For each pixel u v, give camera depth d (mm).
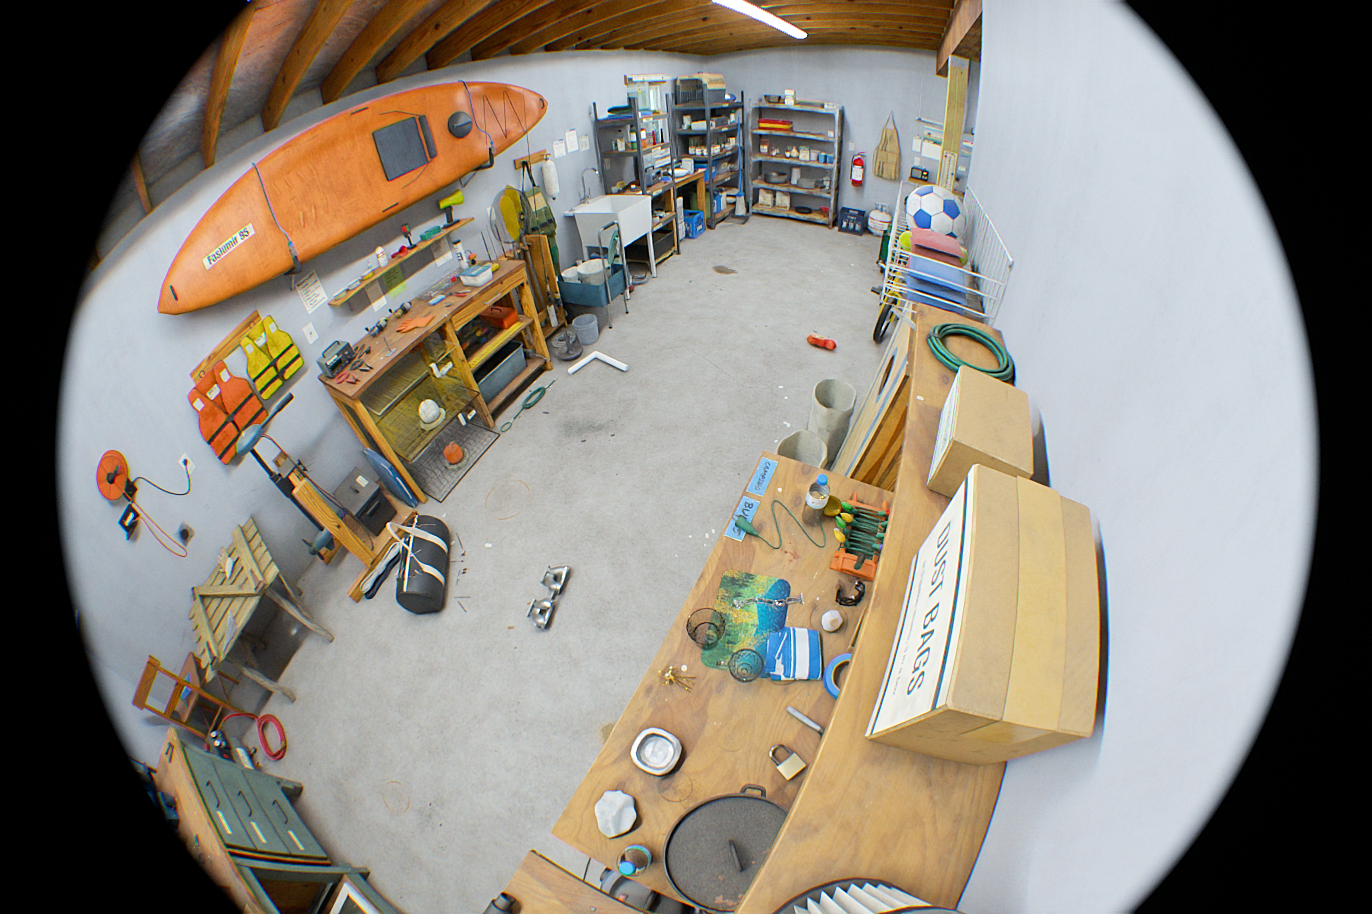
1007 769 254
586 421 2747
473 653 1758
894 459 1206
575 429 2705
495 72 2011
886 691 314
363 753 1345
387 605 1908
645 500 2312
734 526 1166
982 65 842
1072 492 342
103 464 531
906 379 1008
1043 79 374
